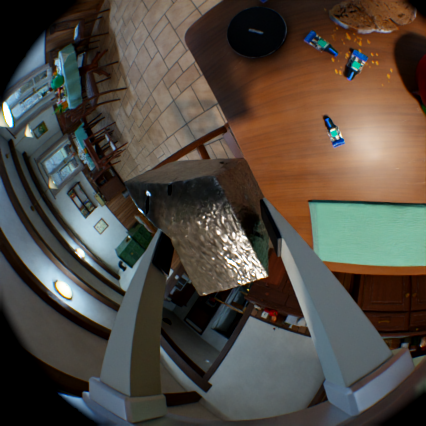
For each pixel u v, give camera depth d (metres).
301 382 0.695
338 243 0.341
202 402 0.650
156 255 0.062
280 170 0.299
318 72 0.140
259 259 0.068
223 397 0.717
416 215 0.166
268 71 0.172
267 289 1.448
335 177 0.245
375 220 0.239
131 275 3.364
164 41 0.641
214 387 0.857
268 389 0.733
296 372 0.823
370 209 0.233
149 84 1.041
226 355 1.242
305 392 0.568
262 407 0.529
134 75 0.994
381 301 0.723
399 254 0.243
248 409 0.529
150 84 1.037
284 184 0.318
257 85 0.197
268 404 0.552
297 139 0.236
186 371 1.083
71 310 0.647
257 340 1.317
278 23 0.099
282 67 0.159
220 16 0.111
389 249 0.256
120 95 1.302
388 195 0.198
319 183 0.272
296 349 1.060
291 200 0.339
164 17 0.435
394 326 0.480
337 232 0.318
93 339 0.655
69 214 2.584
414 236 0.190
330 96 0.158
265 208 0.079
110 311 1.583
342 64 0.113
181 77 0.895
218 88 0.227
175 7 0.357
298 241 0.056
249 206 0.082
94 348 0.539
